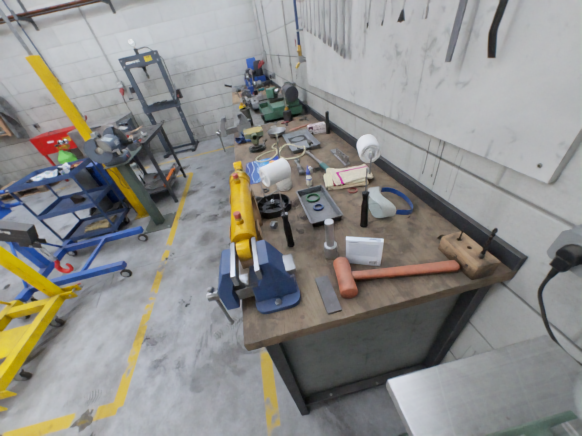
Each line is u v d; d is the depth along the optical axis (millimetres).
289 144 1516
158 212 2787
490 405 327
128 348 1633
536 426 292
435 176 811
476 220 694
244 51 4494
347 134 1423
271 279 592
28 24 3777
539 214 526
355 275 641
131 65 4061
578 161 439
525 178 535
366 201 763
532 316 602
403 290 616
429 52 681
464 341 884
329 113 1687
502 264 622
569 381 332
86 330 1819
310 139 1606
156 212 2739
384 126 1041
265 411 1210
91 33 3970
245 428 1171
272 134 1744
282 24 2364
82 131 2393
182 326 1690
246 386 1316
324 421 1137
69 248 2484
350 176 1045
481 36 531
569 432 265
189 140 5292
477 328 802
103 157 2104
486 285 622
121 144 2419
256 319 629
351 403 1171
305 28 1666
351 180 1028
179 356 1521
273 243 853
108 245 2697
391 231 791
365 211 785
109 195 3196
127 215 3190
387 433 1064
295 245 824
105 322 1845
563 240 452
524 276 596
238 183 863
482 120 579
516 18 460
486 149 587
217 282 1956
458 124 648
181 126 5088
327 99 1655
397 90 863
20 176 5111
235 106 3074
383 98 961
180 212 2988
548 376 340
